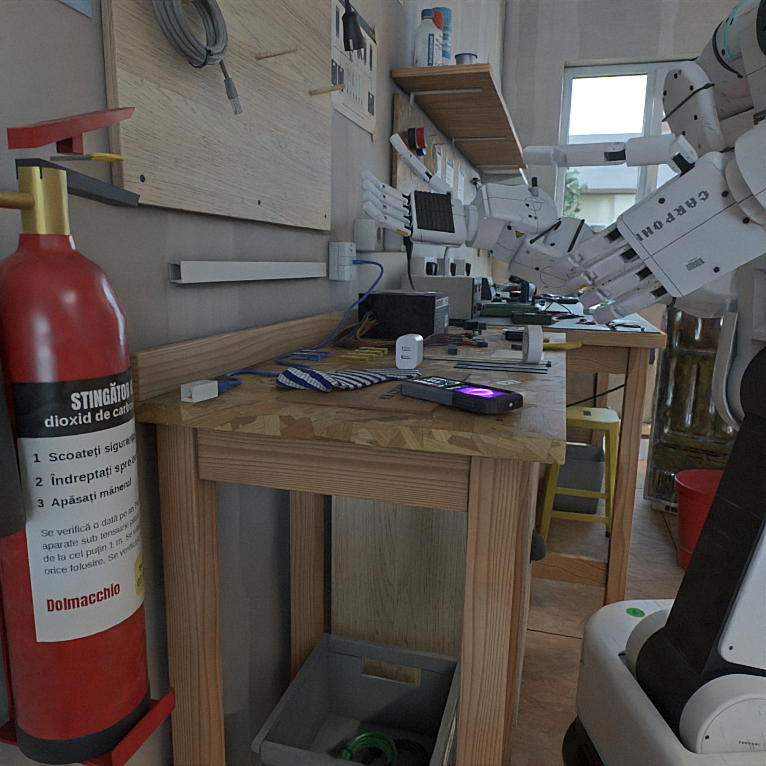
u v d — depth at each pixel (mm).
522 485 939
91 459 464
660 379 2422
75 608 476
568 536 2237
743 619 771
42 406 442
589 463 2375
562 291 963
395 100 1535
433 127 2020
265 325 933
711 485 1947
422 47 1511
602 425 1969
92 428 462
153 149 657
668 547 2165
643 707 830
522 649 1110
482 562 609
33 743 496
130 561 508
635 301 533
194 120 724
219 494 872
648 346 1444
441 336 1135
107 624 493
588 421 1979
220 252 828
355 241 1344
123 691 515
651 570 1999
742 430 827
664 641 871
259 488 991
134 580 515
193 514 691
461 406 627
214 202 777
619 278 530
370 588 1094
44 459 449
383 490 632
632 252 507
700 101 868
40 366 437
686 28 3427
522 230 925
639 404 1492
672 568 2015
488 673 629
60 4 546
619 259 517
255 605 1008
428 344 1113
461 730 650
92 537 474
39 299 435
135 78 622
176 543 704
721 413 875
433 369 879
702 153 906
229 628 929
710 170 432
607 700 911
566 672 1490
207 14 698
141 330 684
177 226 733
